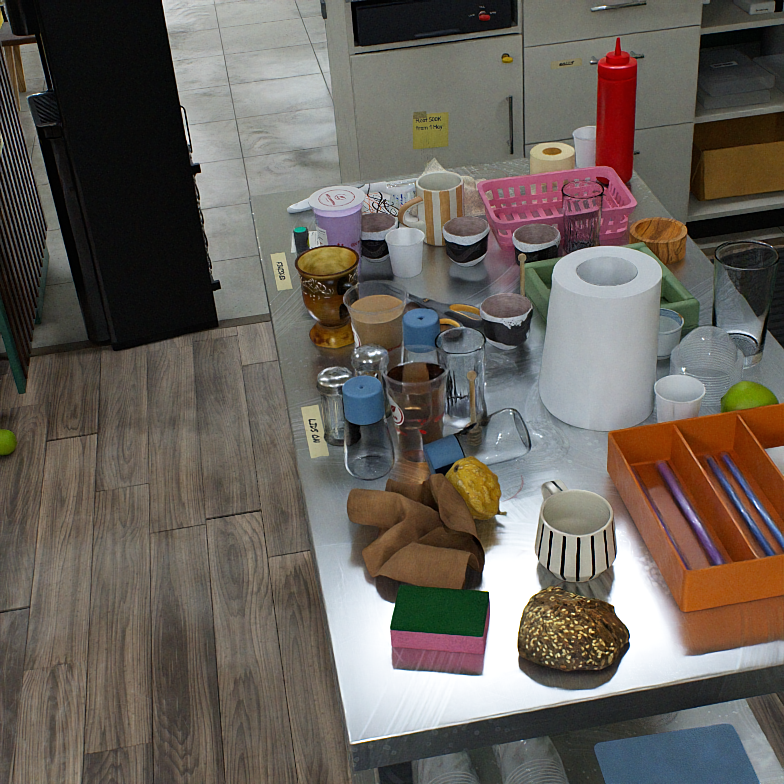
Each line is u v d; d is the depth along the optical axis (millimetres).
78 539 2835
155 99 3168
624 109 2110
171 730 2348
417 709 1239
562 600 1295
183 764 2280
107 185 3242
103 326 3479
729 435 1533
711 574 1296
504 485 1523
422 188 2008
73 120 3123
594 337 1524
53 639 2573
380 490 1434
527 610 1301
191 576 2703
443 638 1289
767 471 1448
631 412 1590
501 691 1250
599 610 1294
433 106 3358
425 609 1309
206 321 3554
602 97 2111
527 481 1527
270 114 4934
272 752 2287
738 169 3725
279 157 4571
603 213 1993
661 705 1259
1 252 3092
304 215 2191
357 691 1264
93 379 3398
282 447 3073
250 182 4405
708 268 1932
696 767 1947
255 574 2694
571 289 1512
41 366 3473
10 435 3106
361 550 1443
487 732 1236
